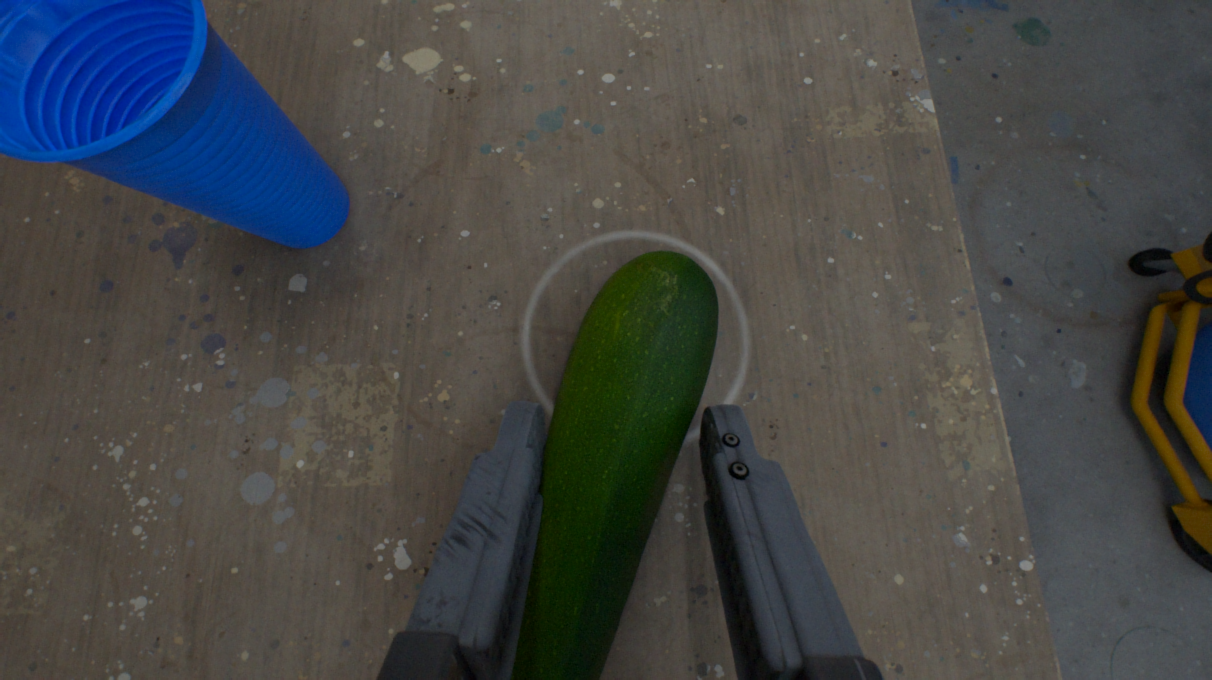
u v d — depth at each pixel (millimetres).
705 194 185
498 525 91
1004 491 158
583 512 118
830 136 189
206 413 170
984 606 150
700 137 191
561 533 120
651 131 192
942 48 1246
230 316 178
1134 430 1016
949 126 1193
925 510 157
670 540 157
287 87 201
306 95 200
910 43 198
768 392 167
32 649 154
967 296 173
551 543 121
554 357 172
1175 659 917
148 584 157
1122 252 1107
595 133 192
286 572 157
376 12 209
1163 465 998
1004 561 153
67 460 167
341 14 209
